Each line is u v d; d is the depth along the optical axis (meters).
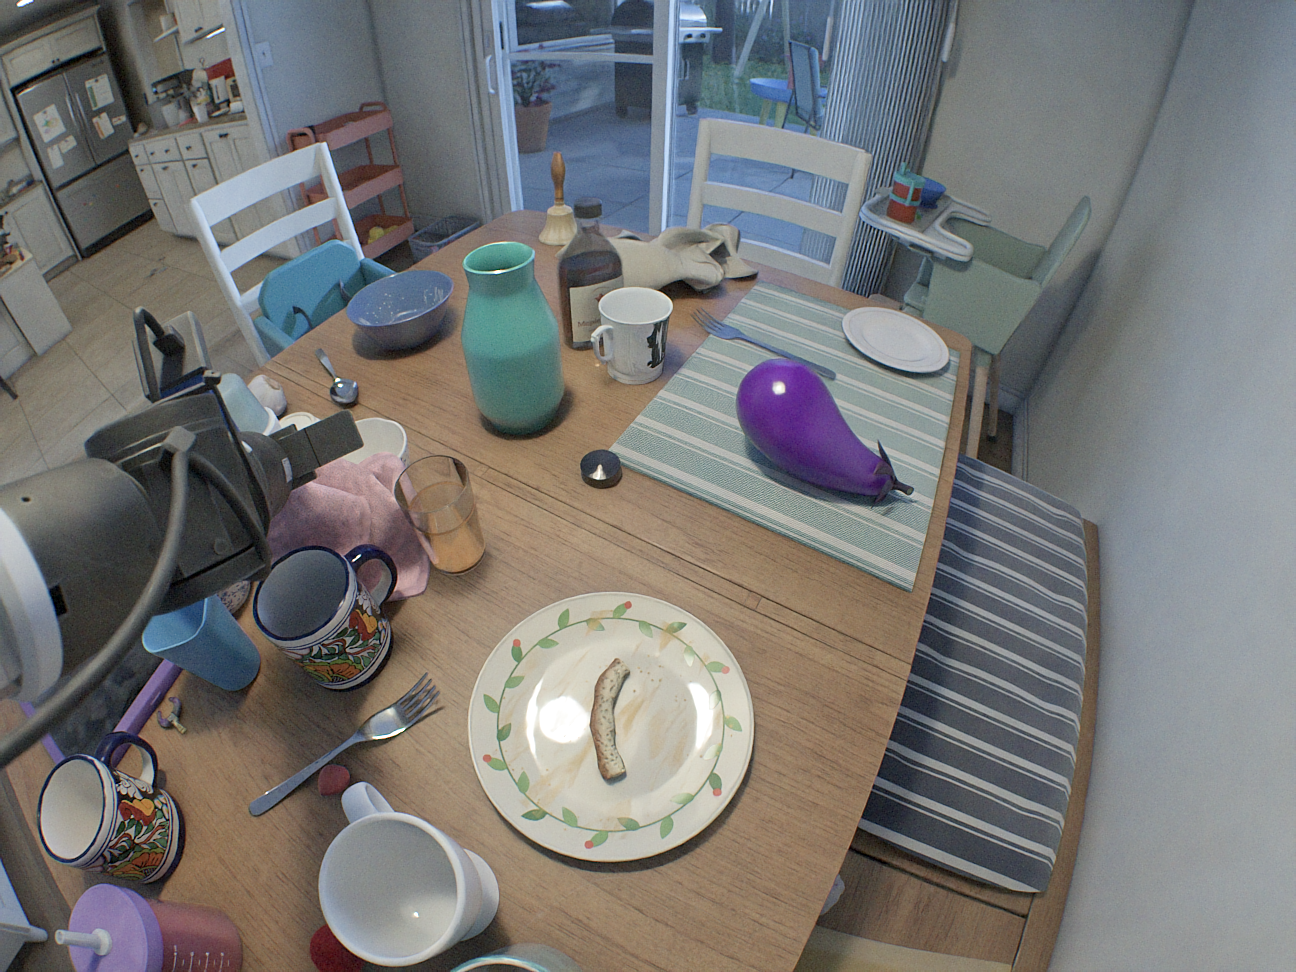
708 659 0.417
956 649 0.702
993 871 0.513
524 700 0.399
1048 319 1.519
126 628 0.087
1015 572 0.779
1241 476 0.491
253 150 1.987
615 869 0.329
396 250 2.626
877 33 1.174
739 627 0.450
